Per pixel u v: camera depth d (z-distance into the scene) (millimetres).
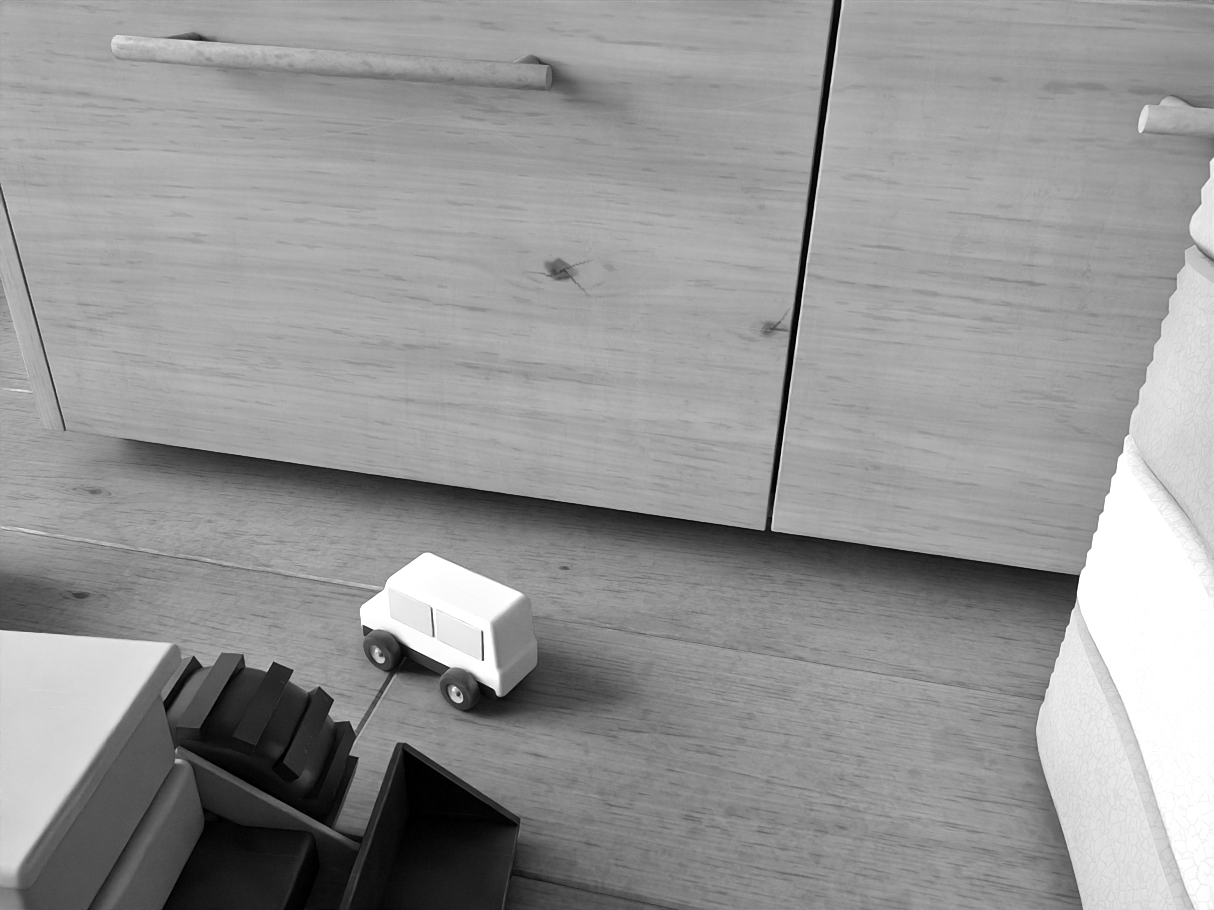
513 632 515
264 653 560
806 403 579
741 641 581
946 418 565
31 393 828
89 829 314
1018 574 647
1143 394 426
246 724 387
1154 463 393
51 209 627
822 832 465
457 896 419
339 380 641
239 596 604
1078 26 462
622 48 509
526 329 595
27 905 288
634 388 599
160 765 358
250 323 635
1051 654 580
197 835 382
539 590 617
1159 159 480
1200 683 339
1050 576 646
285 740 396
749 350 571
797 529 621
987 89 482
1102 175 489
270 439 676
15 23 573
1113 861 394
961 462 576
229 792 386
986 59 476
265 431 674
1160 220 493
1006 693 552
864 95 495
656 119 522
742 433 597
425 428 645
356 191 577
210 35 552
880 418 574
